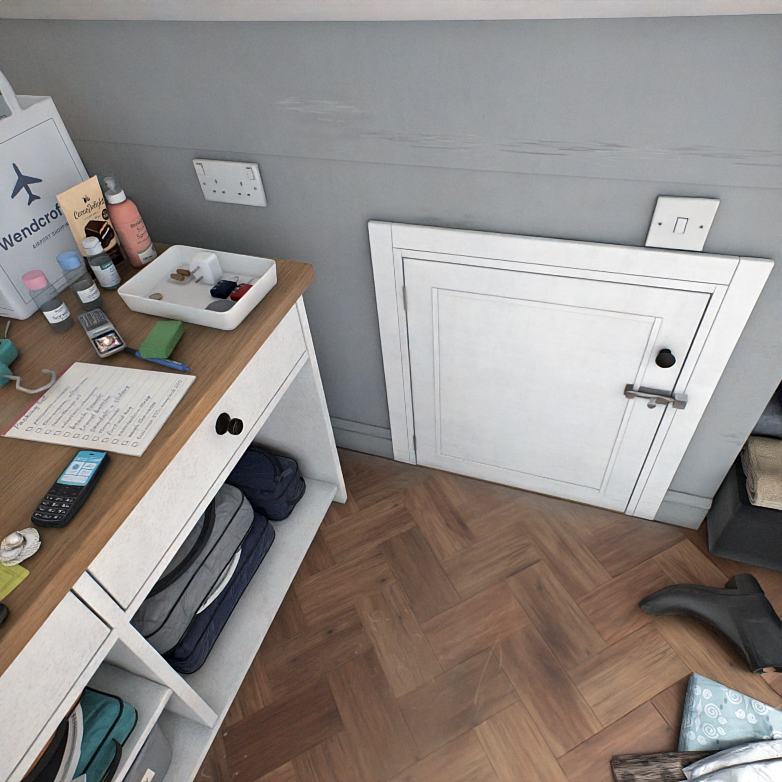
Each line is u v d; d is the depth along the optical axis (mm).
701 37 734
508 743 1082
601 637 1210
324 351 1405
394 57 873
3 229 872
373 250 1119
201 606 1134
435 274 1109
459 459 1490
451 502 1484
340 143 1001
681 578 1292
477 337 1184
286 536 1348
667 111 802
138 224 984
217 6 879
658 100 796
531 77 829
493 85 853
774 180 817
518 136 891
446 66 857
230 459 924
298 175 1079
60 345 877
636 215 919
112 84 1076
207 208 1212
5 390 808
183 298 942
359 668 1199
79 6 957
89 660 699
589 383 1169
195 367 815
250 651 1158
